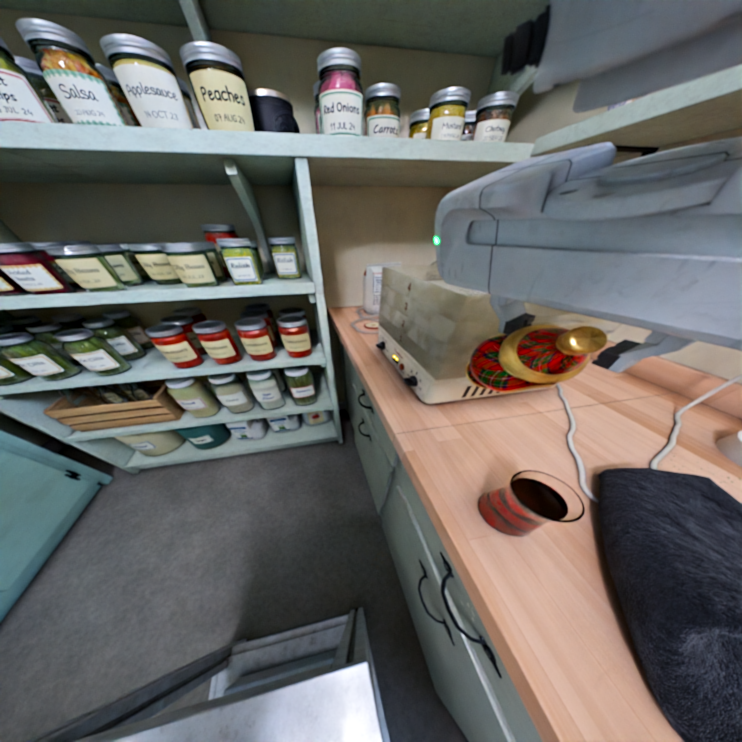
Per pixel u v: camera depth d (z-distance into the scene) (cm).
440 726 56.6
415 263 92.4
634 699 15.8
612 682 16.4
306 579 81.0
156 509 102.5
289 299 94.4
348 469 118.4
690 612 15.6
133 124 44.5
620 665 17.0
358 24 47.3
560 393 44.5
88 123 37.7
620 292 10.3
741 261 7.4
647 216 8.4
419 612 53.7
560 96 53.9
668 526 21.4
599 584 20.9
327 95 40.4
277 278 73.1
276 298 93.2
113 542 91.7
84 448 95.7
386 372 53.1
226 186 66.1
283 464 121.6
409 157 45.3
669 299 9.2
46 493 86.8
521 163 12.2
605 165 10.2
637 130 34.2
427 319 34.4
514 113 64.5
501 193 10.4
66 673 64.3
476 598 21.5
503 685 23.3
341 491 108.4
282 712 21.7
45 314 82.7
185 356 73.4
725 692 14.6
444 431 37.2
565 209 8.9
